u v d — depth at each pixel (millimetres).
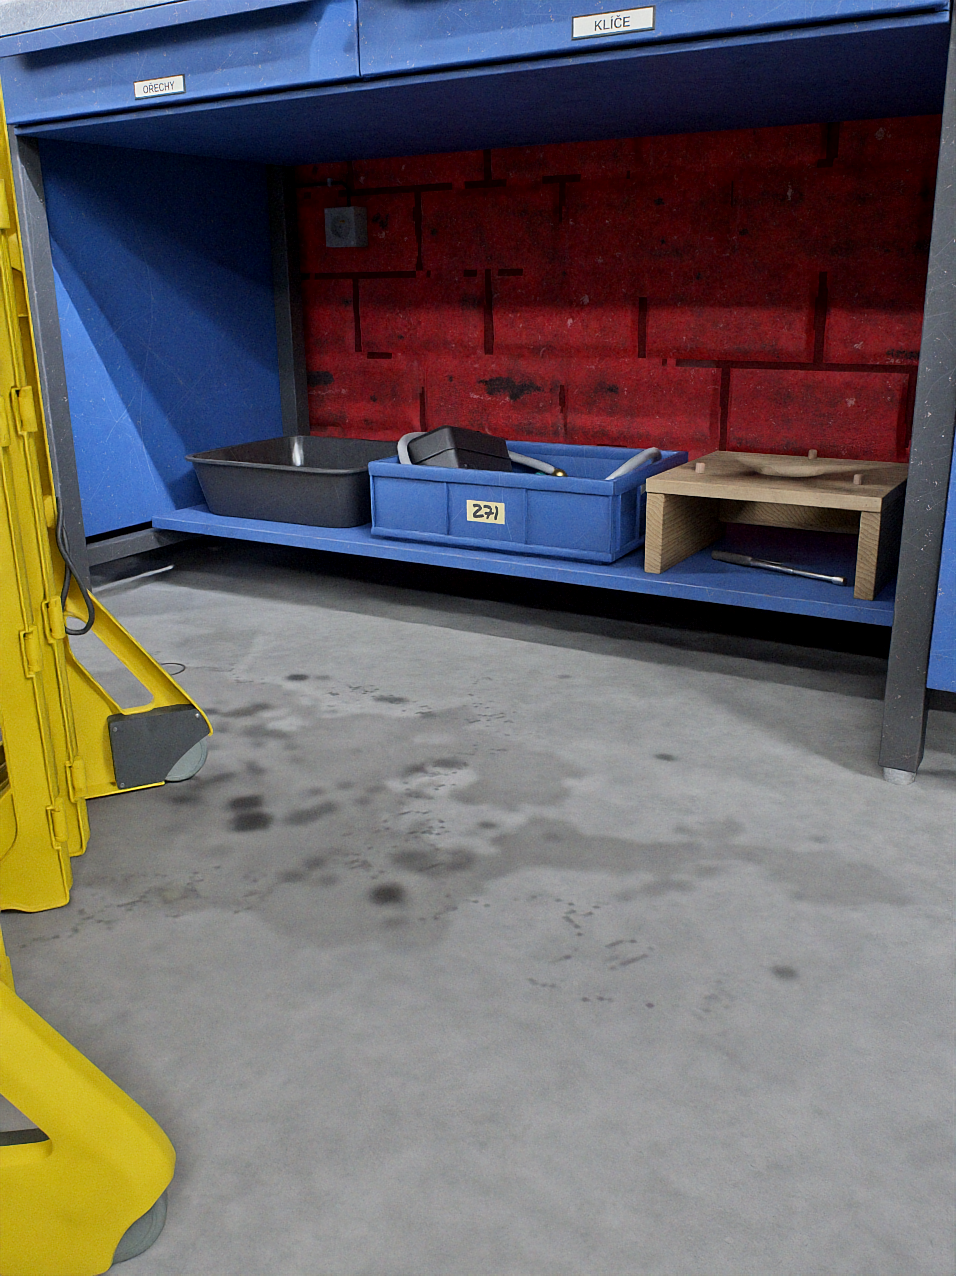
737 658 1575
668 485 1435
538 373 1981
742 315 1771
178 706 1192
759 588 1406
